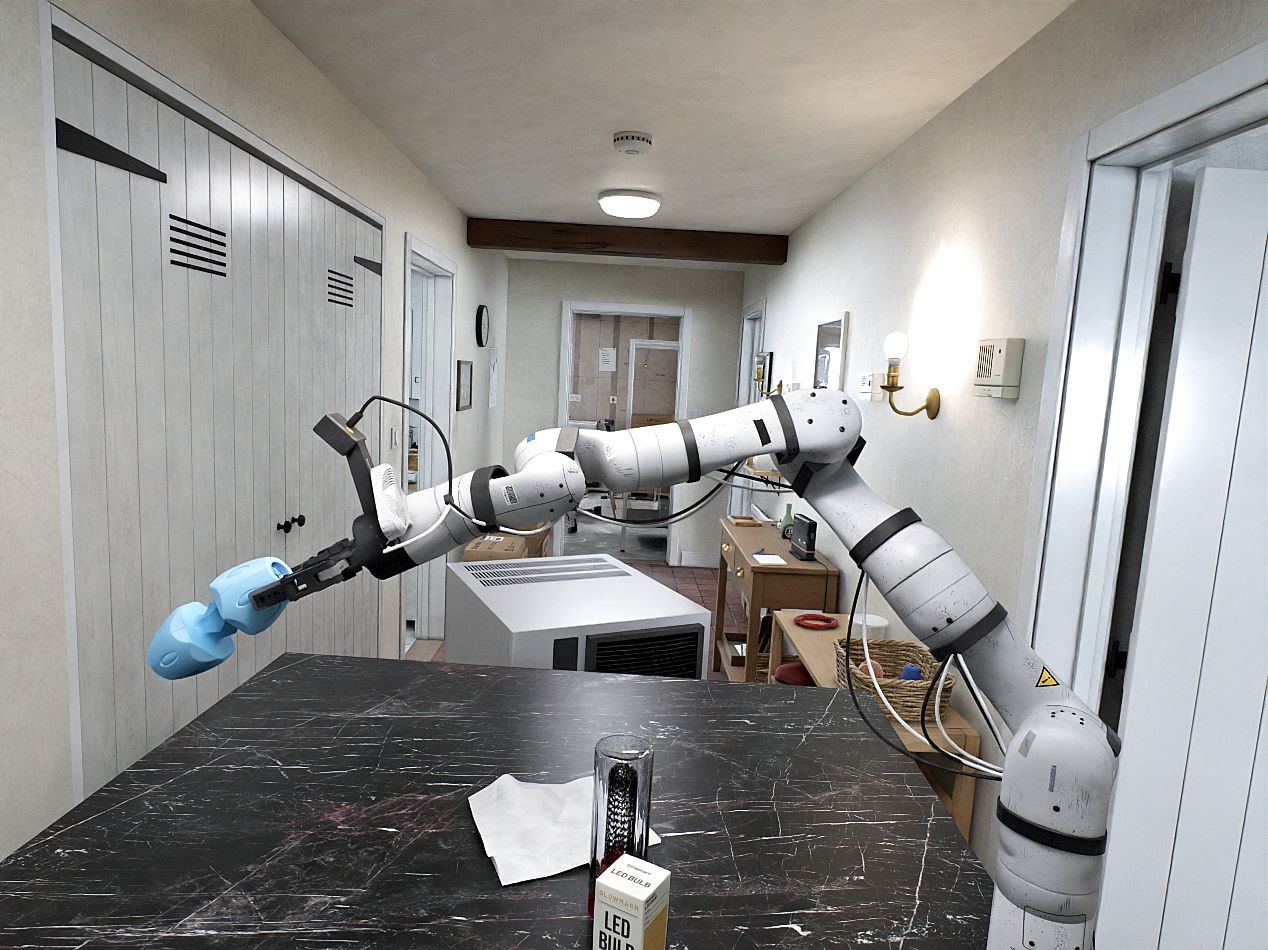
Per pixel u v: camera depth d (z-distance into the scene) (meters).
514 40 1.972
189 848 1.057
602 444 0.863
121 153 1.398
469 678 1.677
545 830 1.122
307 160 2.194
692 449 0.858
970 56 1.925
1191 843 1.678
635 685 1.686
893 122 2.436
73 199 1.288
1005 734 1.735
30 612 1.231
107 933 0.896
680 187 3.428
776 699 1.652
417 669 1.711
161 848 1.054
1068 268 1.580
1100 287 1.564
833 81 2.130
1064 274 1.593
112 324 1.402
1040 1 1.637
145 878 0.992
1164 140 1.367
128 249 1.436
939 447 2.204
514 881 1.020
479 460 5.169
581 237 4.401
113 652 1.452
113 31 1.357
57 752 1.308
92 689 1.397
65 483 1.297
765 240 4.416
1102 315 1.571
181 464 1.646
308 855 1.055
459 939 0.916
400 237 3.126
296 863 1.037
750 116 2.451
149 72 1.465
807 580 3.068
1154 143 1.386
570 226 4.393
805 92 2.222
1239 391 1.551
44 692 1.271
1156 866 1.684
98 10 1.317
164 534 1.597
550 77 2.211
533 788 1.205
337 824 1.129
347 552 0.824
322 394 2.405
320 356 2.373
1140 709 1.636
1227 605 1.609
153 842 1.065
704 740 1.449
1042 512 1.633
